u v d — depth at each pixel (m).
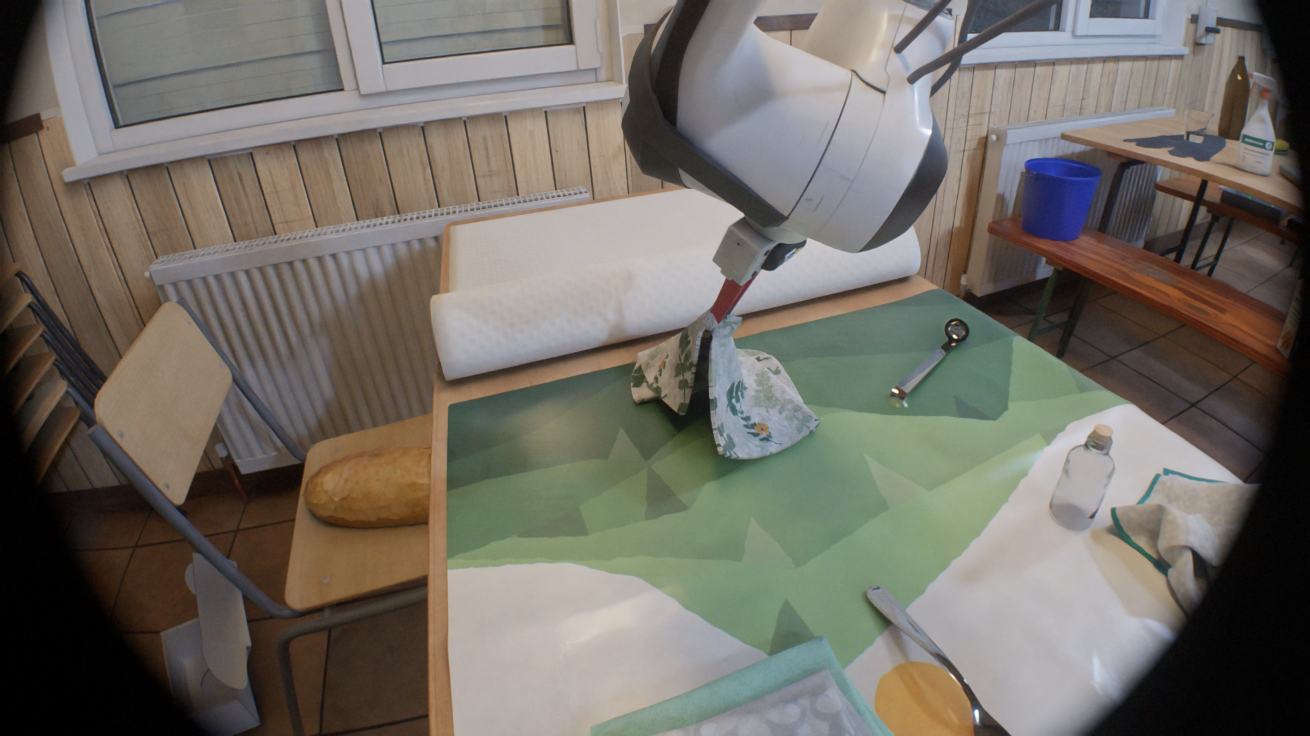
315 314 1.305
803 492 0.523
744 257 0.457
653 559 0.467
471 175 1.399
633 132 0.308
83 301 1.203
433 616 0.426
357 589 0.746
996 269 1.977
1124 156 1.538
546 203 1.380
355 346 1.364
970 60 1.696
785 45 0.304
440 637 0.409
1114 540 0.430
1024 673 0.345
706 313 0.580
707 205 1.270
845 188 0.285
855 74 0.302
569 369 0.729
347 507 0.830
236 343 1.269
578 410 0.653
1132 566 0.403
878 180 0.281
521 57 1.403
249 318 1.262
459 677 0.378
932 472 0.526
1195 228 2.539
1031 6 0.218
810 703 0.327
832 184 0.286
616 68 1.470
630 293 0.751
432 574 0.463
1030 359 0.670
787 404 0.603
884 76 0.294
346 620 0.722
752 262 0.453
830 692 0.331
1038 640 0.365
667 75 0.276
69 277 1.173
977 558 0.437
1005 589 0.407
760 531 0.485
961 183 1.906
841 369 0.692
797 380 0.677
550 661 0.390
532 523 0.509
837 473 0.541
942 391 0.638
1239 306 1.203
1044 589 0.402
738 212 1.217
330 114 1.335
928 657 0.369
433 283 1.370
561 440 0.609
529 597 0.439
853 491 0.518
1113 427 0.548
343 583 0.754
